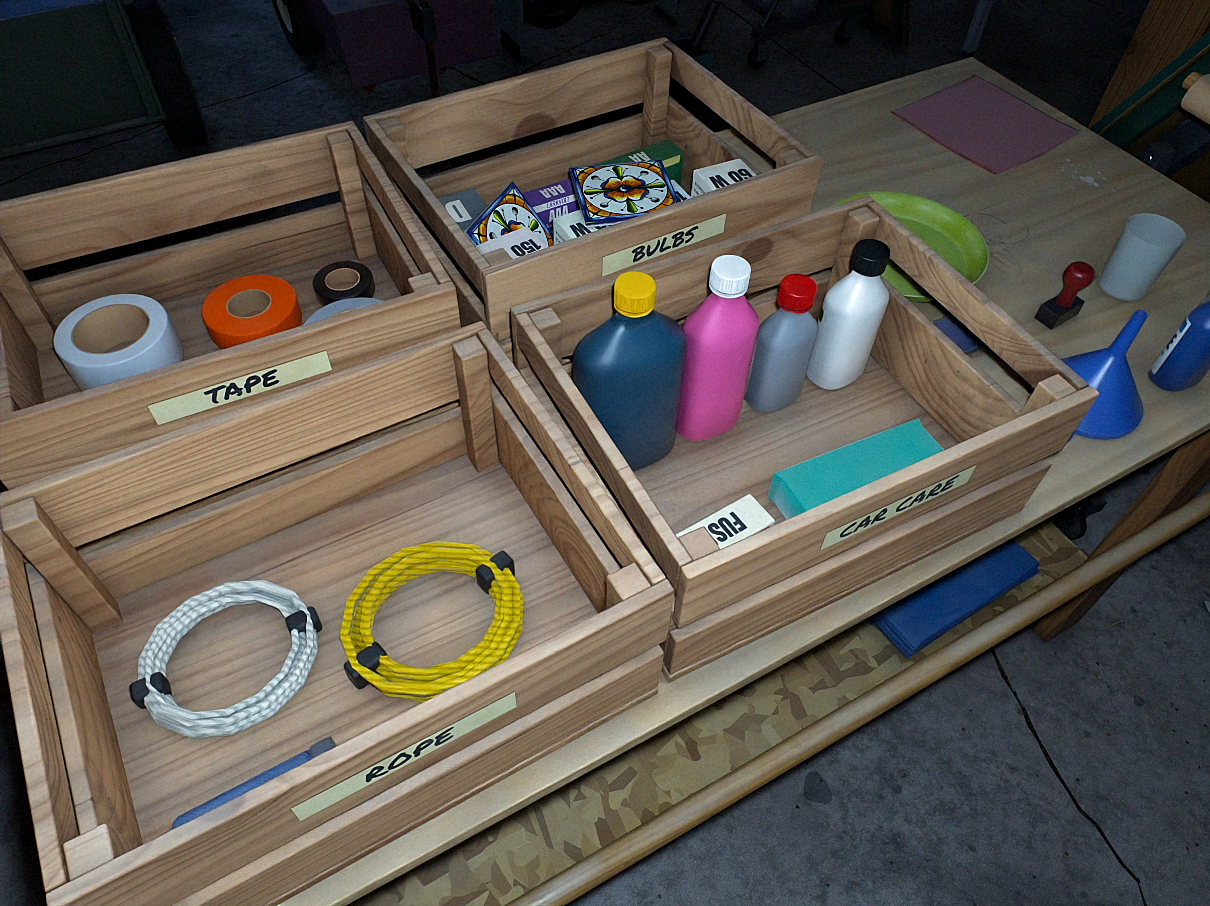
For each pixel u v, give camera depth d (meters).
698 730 1.346
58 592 0.690
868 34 3.164
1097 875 1.390
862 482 0.820
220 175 0.933
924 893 1.366
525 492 0.826
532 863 1.219
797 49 3.078
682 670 0.739
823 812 1.439
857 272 0.846
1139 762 1.506
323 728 0.699
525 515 0.834
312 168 0.976
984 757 1.504
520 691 0.589
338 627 0.755
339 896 0.633
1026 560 1.499
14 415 0.688
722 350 0.799
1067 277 0.999
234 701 0.711
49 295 0.938
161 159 2.554
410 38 2.546
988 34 3.189
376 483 0.833
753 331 0.805
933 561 0.827
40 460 0.722
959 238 1.122
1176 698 1.582
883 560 0.778
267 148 0.936
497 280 0.820
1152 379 0.981
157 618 0.756
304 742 0.692
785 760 0.884
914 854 1.402
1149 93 1.235
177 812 0.656
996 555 1.504
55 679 0.624
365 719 0.705
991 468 0.741
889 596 0.802
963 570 1.481
